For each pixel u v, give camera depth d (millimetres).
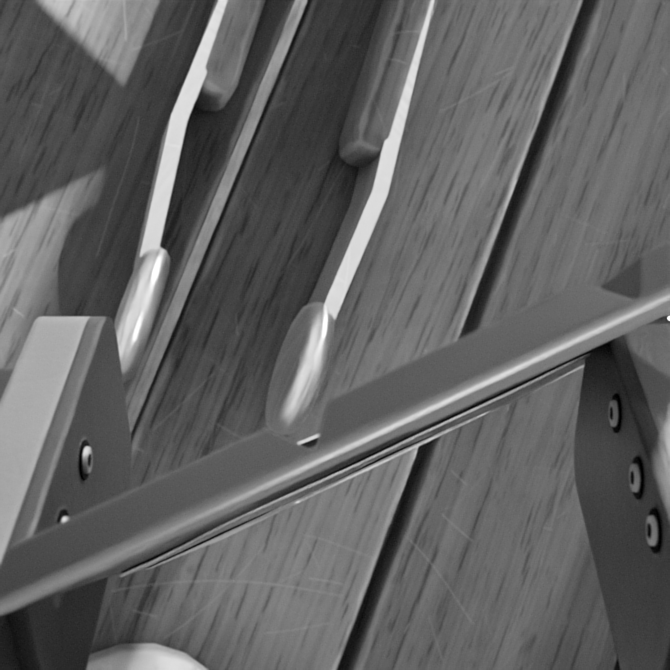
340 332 348
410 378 68
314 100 350
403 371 68
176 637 330
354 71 354
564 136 370
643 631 94
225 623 334
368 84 330
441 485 353
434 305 356
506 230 372
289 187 346
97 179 330
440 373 67
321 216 348
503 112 366
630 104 377
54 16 329
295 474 65
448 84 362
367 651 344
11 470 91
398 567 348
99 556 64
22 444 93
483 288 371
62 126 328
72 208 328
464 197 361
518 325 69
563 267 367
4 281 322
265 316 342
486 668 353
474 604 353
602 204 372
